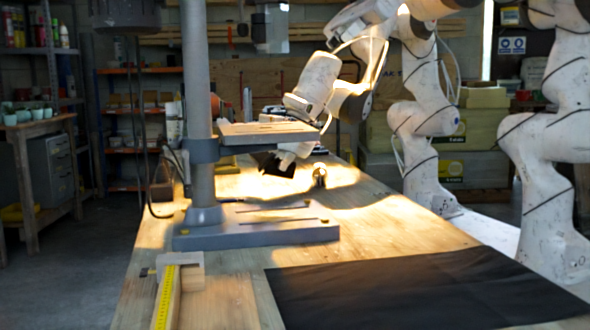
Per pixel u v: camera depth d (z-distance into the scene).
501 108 4.389
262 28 1.009
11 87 4.418
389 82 5.168
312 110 1.310
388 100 4.765
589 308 0.709
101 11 0.926
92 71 5.096
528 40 5.162
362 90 1.370
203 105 1.015
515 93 4.756
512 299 0.758
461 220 1.759
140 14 0.933
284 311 0.740
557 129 1.206
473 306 0.740
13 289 2.975
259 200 1.360
